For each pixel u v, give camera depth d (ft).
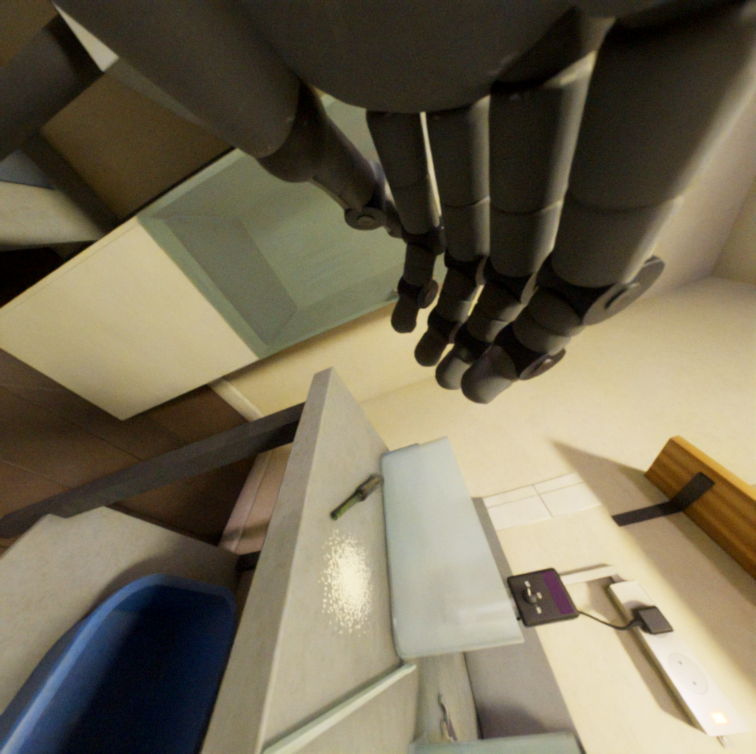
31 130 0.860
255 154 0.166
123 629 1.483
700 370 2.267
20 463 1.716
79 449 2.041
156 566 1.766
